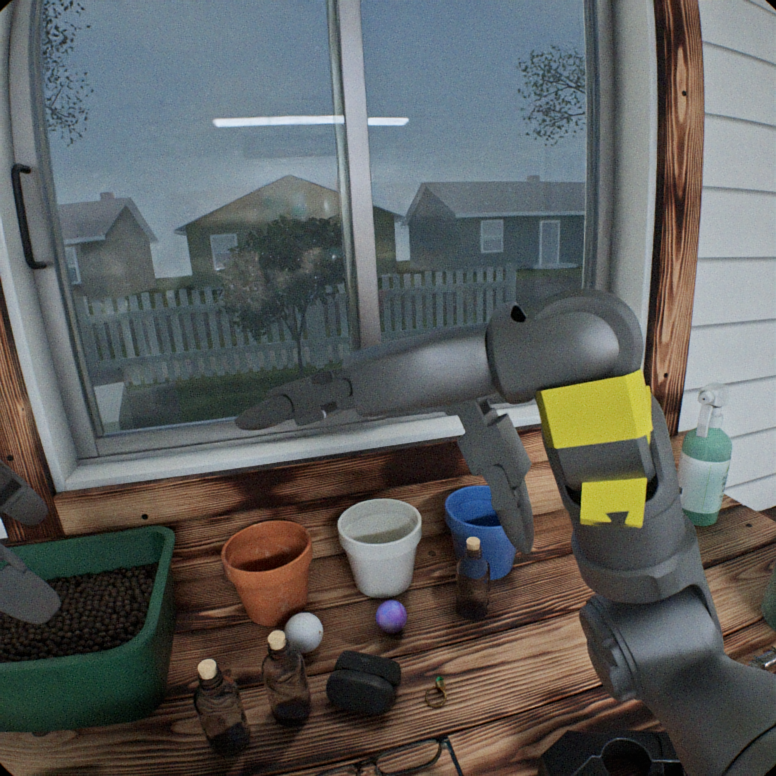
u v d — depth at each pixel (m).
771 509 0.911
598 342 0.200
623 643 0.237
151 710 0.414
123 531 0.549
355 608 0.561
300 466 0.627
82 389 0.604
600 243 0.748
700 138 0.632
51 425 0.563
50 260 0.549
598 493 0.219
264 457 0.631
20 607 0.212
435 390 0.234
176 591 0.600
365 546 0.535
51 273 0.554
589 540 0.237
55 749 0.368
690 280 0.695
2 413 0.517
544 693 0.429
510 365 0.219
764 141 0.682
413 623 0.532
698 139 0.632
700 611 0.233
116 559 0.542
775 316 0.786
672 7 0.567
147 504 0.591
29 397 0.538
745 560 0.579
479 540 0.518
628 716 0.392
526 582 0.586
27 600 0.215
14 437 0.528
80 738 0.385
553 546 0.654
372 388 0.242
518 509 0.250
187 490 0.599
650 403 0.208
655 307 0.696
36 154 0.512
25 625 0.446
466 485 0.690
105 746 0.380
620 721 0.389
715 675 0.202
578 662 0.460
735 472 0.870
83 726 0.391
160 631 0.446
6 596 0.206
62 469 0.577
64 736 0.384
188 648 0.504
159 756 0.375
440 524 0.698
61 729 0.386
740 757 0.146
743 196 0.700
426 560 0.643
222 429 0.662
